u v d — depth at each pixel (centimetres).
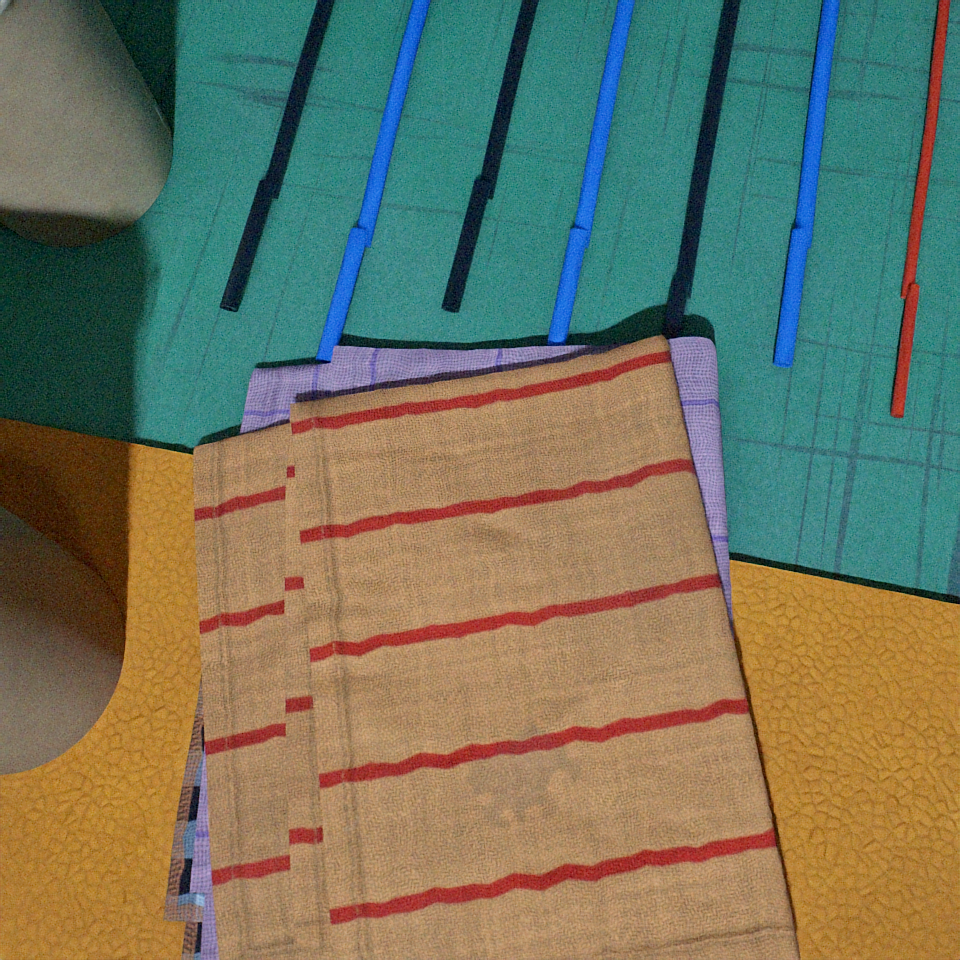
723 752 36.9
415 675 38.6
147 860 38.3
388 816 37.2
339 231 46.1
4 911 37.9
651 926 36.0
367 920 36.4
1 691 32.9
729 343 43.8
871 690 39.1
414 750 37.8
